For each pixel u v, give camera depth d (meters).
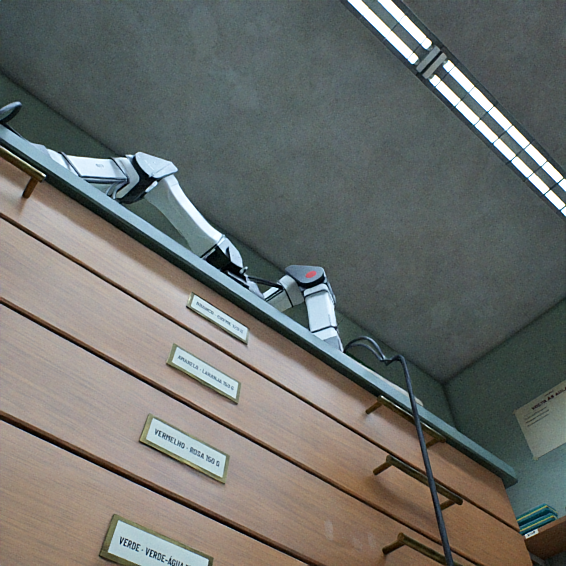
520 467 2.441
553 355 2.650
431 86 2.015
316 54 2.149
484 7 2.026
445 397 3.098
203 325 0.604
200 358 0.562
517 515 2.317
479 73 2.166
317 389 0.674
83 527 0.361
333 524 0.528
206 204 2.566
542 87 2.187
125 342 0.504
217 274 0.676
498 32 2.074
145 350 0.515
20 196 0.543
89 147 2.311
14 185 0.548
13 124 2.050
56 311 0.473
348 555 0.513
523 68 2.147
